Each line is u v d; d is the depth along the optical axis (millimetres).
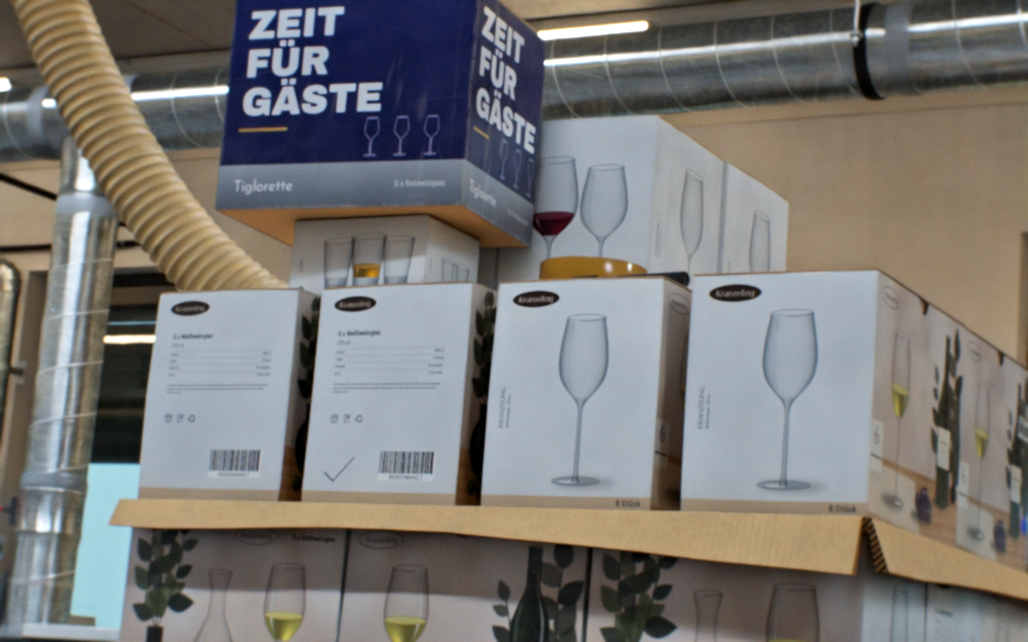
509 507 2027
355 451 2139
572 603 1994
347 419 2152
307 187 2265
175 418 2252
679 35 5383
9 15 7935
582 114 5552
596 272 2195
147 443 2262
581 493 2014
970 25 5021
